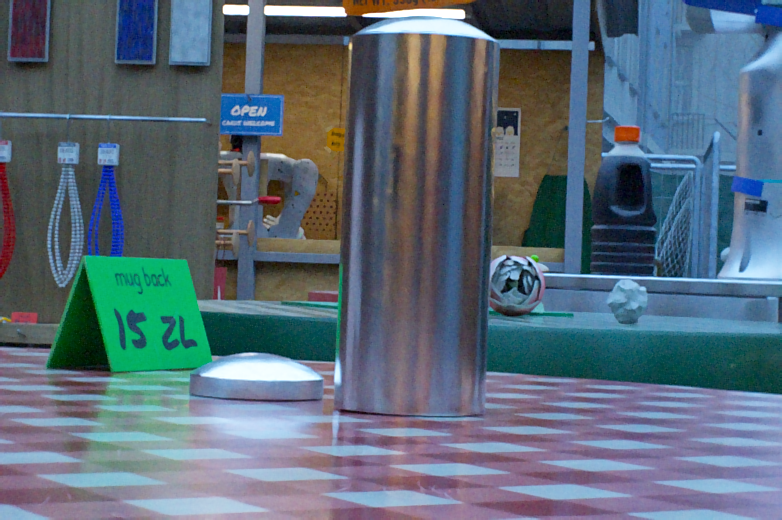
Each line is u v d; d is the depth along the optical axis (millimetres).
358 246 483
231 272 6062
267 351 1441
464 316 481
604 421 485
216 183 4547
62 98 4602
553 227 8105
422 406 476
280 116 5965
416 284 477
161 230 4562
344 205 491
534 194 8164
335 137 8285
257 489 308
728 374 1430
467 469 352
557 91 8161
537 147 8167
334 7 7546
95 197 4586
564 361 1393
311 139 8300
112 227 4512
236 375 514
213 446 378
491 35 8275
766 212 2232
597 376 1395
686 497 320
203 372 520
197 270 4548
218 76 4552
